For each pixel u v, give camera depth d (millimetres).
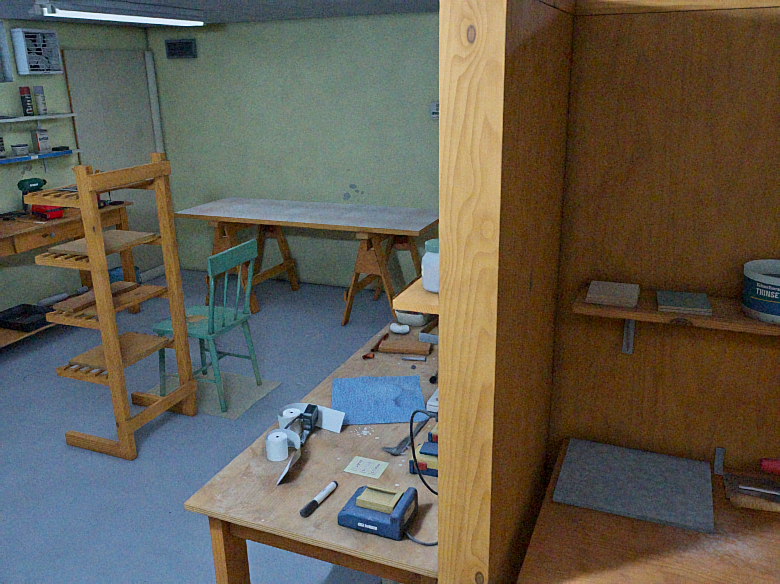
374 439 1836
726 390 1623
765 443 1624
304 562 2537
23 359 4416
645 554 1381
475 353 1128
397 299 1346
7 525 2778
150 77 5814
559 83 1422
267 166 5709
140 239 3246
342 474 1679
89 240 2906
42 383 4064
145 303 5452
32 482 3071
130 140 5697
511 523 1427
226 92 5651
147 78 5797
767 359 1566
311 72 5303
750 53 1402
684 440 1699
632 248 1610
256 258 5764
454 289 1108
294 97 5423
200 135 5878
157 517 2812
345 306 4817
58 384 4047
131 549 2624
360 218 4792
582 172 1603
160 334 3684
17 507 2894
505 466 1296
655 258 1596
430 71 4940
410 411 1976
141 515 2826
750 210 1489
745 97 1429
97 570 2515
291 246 5853
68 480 3081
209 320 3522
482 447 1176
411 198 5292
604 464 1676
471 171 1039
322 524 1495
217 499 1591
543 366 1620
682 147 1504
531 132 1200
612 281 1651
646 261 1606
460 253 1086
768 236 1490
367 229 4526
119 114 5555
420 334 2481
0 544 2665
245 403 3766
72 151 4956
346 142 5364
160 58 5803
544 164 1354
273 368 4207
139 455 3274
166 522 2779
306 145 5509
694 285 1580
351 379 2190
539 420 1651
